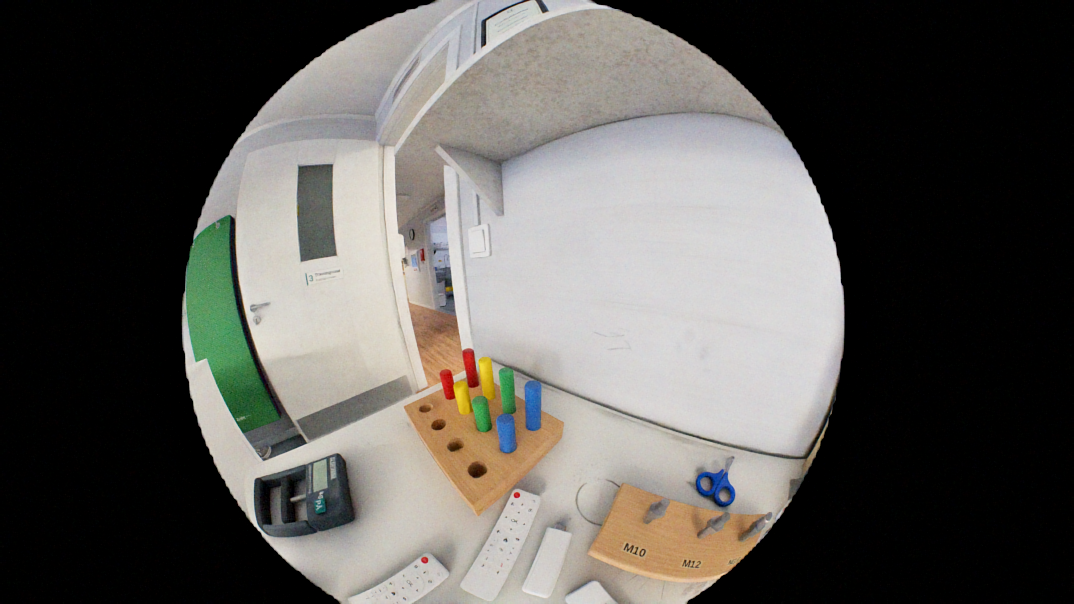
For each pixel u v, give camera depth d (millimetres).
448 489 214
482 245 474
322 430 954
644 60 71
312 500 126
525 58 102
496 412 317
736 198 140
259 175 397
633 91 129
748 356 175
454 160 295
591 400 391
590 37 60
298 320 824
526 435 267
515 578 106
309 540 78
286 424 850
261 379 679
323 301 931
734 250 165
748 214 135
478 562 117
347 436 280
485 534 157
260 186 437
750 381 174
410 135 223
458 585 94
